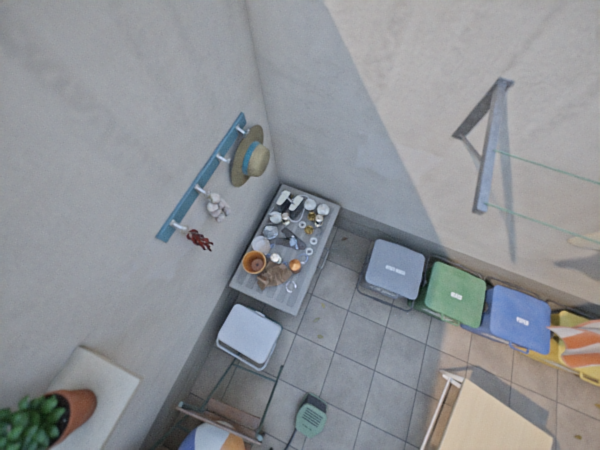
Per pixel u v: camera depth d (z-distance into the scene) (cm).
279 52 94.6
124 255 74.3
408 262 174.9
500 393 181.8
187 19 64.8
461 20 65.0
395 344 193.0
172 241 93.9
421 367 187.3
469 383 155.8
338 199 182.0
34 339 58.0
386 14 70.4
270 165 162.8
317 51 88.2
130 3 51.0
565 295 173.4
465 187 118.8
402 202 151.9
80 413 58.9
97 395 65.7
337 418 174.6
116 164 61.1
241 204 141.9
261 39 92.8
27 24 38.6
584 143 79.8
